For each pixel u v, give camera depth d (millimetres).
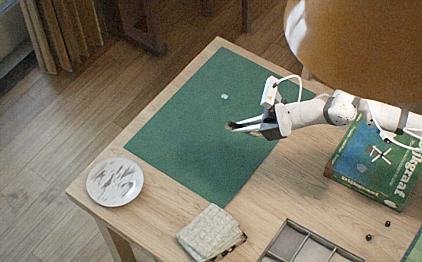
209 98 2254
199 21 3564
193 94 2269
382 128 1566
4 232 2786
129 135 2173
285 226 1911
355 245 1885
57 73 3372
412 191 1990
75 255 2709
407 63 1084
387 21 1087
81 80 3331
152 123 2197
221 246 1877
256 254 1884
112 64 3391
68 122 3162
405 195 1910
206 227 1914
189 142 2142
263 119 1685
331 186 2017
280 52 3392
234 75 2316
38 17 2950
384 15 1088
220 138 2147
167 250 1904
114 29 3484
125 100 3233
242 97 2251
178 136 2159
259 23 3535
